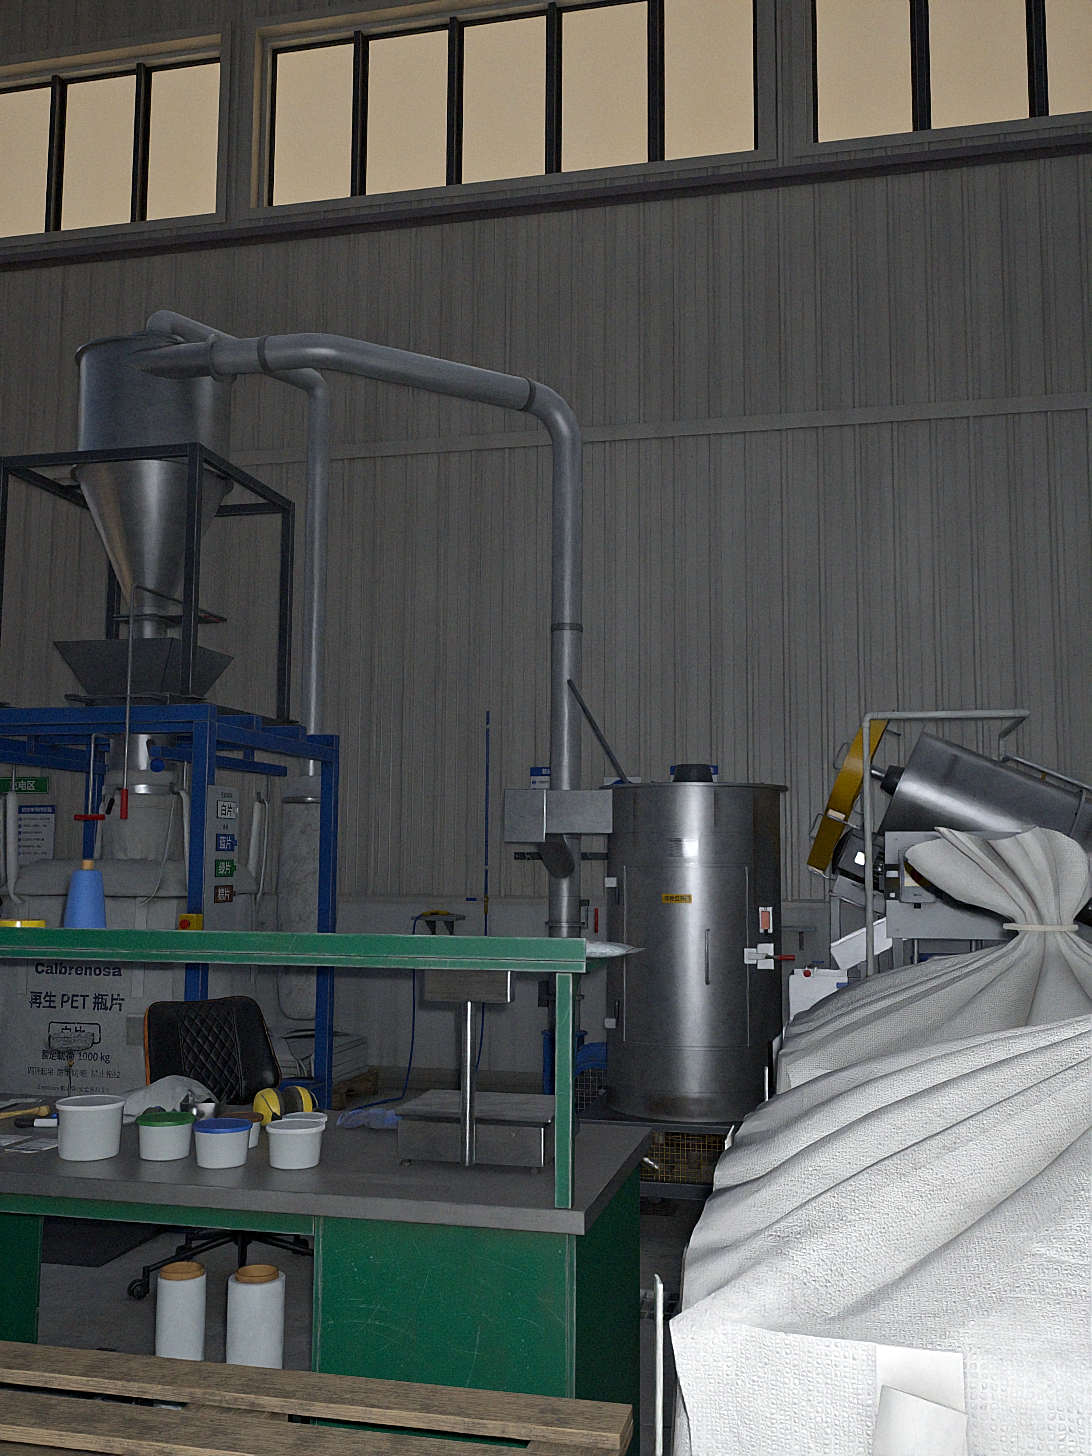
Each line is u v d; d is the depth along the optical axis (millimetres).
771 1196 1075
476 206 8833
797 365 8382
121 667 6011
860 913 7945
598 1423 1743
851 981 5982
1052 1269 856
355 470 9013
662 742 8337
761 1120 1484
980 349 8129
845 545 8199
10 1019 5742
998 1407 792
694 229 8629
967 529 8039
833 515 8235
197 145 9778
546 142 9126
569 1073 2296
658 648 8406
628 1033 5270
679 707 8323
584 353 8718
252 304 9323
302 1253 4541
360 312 9123
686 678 8343
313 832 6886
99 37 9825
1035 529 7947
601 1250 2497
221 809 5459
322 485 7164
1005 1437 789
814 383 8345
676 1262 4817
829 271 8395
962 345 8157
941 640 8006
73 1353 1978
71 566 9449
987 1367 796
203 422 6161
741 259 8536
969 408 8088
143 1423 1734
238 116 9495
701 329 8551
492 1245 2312
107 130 9972
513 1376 2281
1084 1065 1107
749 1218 1060
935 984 2247
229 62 9539
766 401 8405
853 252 8356
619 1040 5327
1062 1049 1158
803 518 8276
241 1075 4877
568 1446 1719
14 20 10036
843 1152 1095
